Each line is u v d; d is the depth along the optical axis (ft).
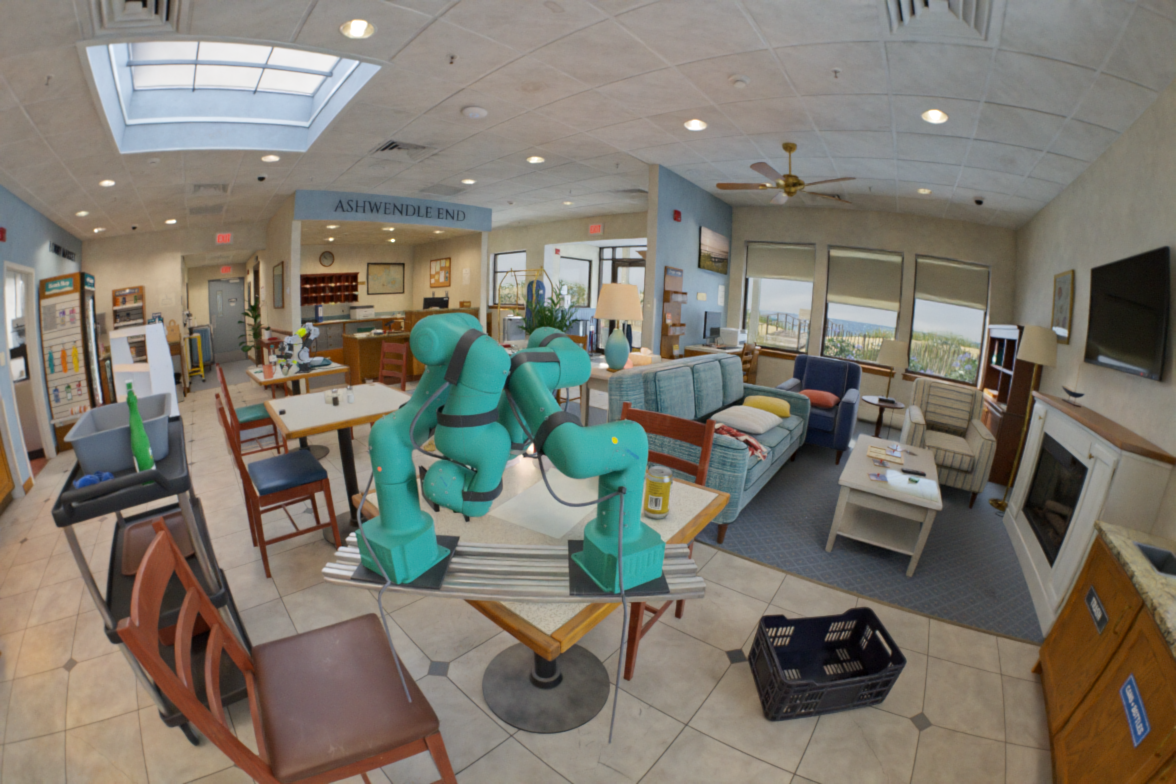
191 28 2.788
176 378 14.975
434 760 2.293
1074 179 4.784
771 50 5.332
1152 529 2.180
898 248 13.743
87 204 6.800
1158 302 2.220
